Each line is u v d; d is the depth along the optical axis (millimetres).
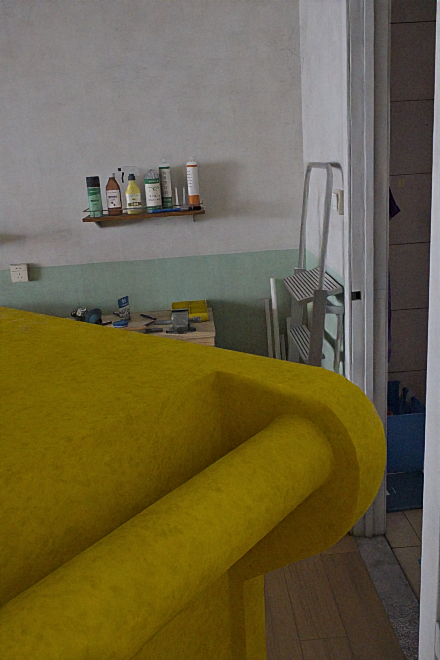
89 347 695
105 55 2797
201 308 3033
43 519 461
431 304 1252
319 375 583
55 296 3081
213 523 433
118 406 532
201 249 3055
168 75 2833
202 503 441
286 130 2924
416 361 3271
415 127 2951
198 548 416
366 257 2173
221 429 624
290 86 2873
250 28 2798
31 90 2821
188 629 630
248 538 456
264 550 632
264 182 2984
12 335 756
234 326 3169
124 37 2781
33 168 2912
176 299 3116
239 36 2804
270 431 541
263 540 629
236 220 3025
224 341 3187
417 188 3029
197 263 3072
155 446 551
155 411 544
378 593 2169
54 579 367
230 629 693
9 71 2795
